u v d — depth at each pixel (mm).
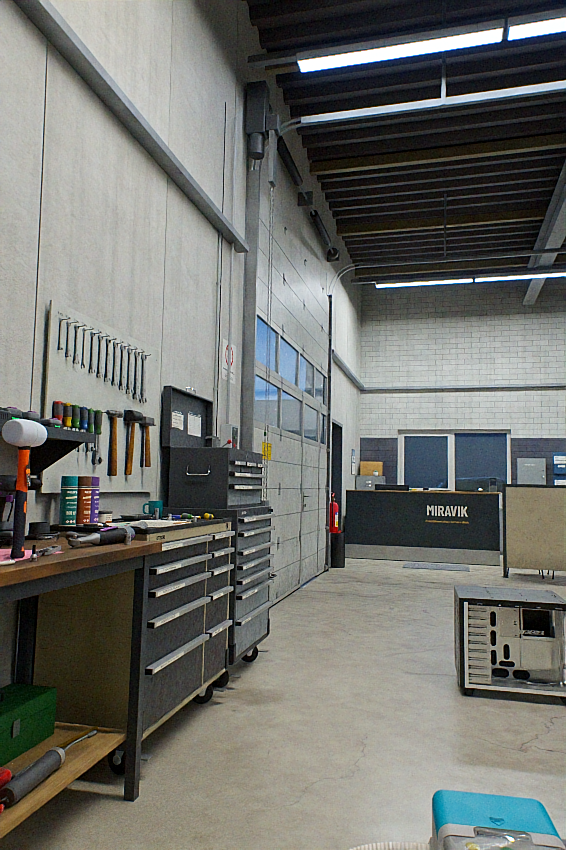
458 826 561
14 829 2077
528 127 6907
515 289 11504
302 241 7260
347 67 5984
